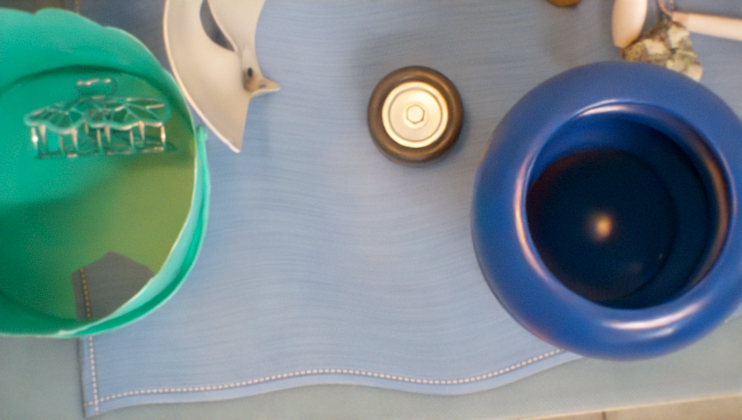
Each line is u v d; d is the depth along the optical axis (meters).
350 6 0.880
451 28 0.877
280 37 0.881
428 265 0.865
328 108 0.876
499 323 0.859
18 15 0.772
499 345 0.858
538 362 0.856
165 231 0.872
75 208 0.874
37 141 0.878
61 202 0.874
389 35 0.878
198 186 0.773
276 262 0.868
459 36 0.877
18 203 0.875
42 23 0.788
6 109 0.882
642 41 0.847
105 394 0.864
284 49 0.880
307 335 0.862
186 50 0.795
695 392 0.858
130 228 0.872
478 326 0.859
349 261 0.867
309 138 0.874
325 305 0.864
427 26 0.878
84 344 0.867
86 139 0.854
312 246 0.868
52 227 0.873
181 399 0.862
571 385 0.857
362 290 0.865
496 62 0.874
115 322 0.859
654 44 0.845
